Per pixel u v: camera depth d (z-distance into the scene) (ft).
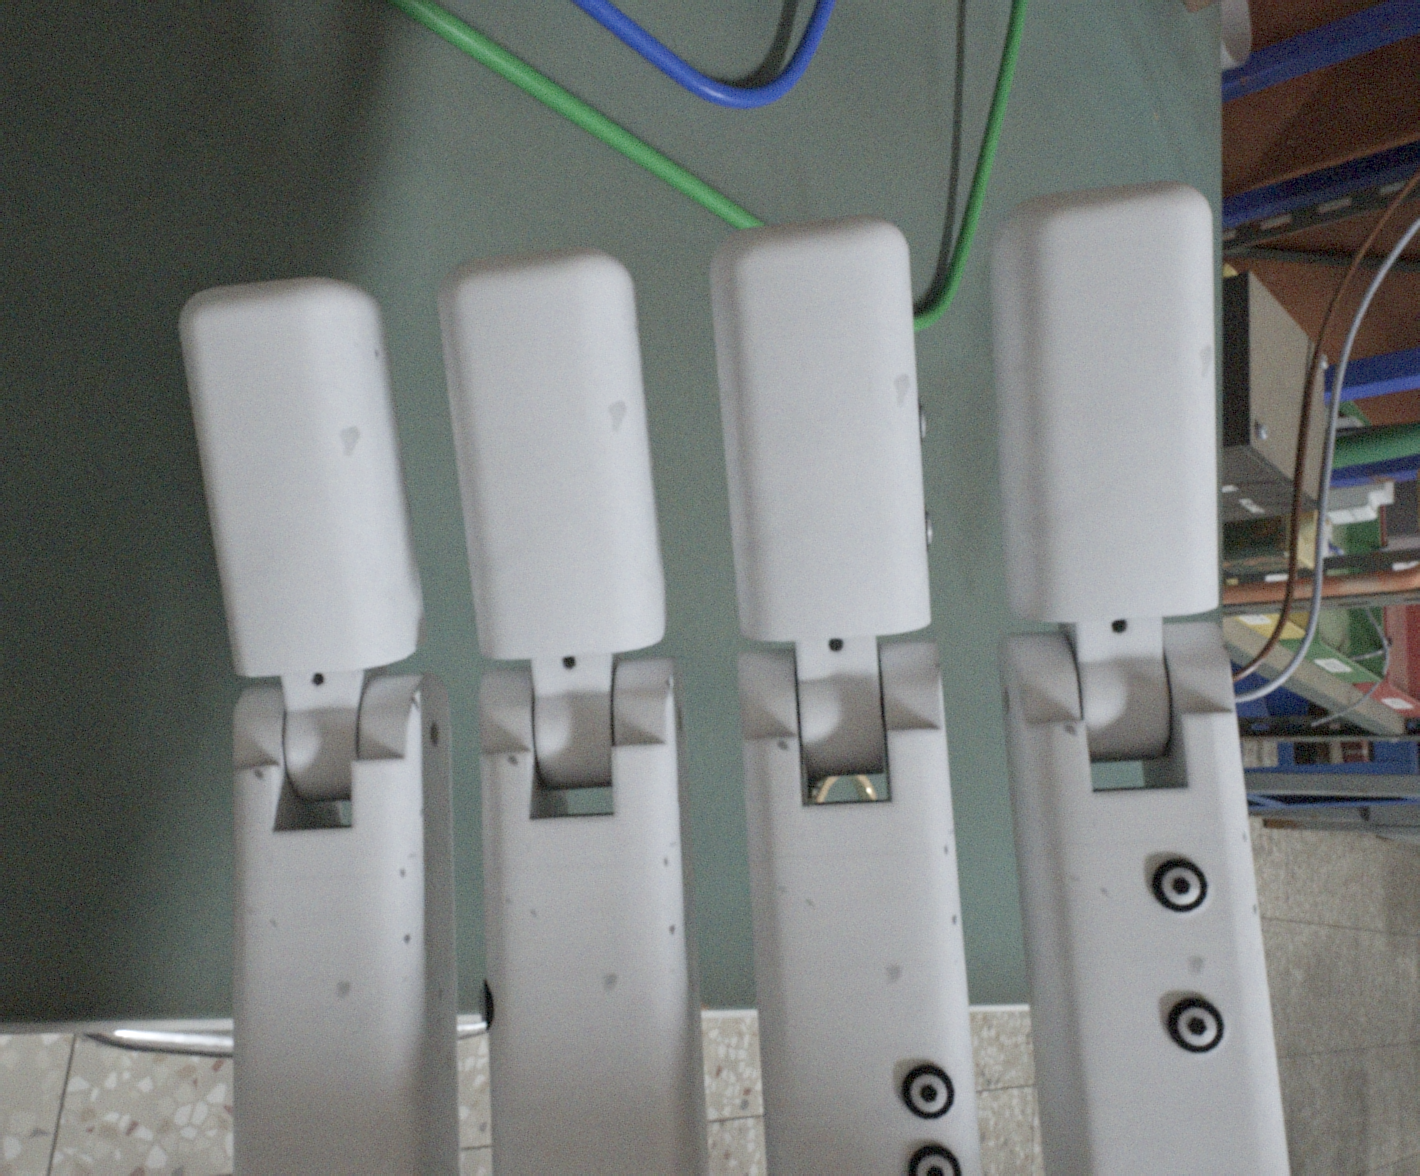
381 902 0.295
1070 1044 0.269
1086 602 0.274
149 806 0.450
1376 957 10.795
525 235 0.607
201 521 0.474
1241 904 0.267
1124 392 0.265
